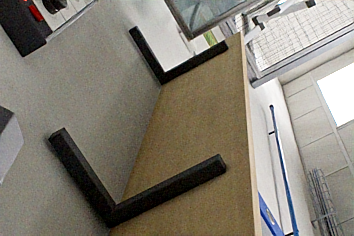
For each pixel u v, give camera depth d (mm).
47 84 1066
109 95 1330
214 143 1086
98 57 1384
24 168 862
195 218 859
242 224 770
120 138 1266
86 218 960
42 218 842
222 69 1526
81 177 966
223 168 941
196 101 1395
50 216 864
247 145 993
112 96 1345
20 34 1008
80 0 1288
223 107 1244
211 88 1424
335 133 4458
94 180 971
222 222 804
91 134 1137
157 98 1631
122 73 1491
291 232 2404
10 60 981
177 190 960
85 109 1168
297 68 6002
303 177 3982
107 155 1159
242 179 888
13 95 934
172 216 907
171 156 1150
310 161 4286
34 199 846
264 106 3890
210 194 903
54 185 917
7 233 752
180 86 1609
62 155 956
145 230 915
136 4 1984
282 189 2927
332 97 5068
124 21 1744
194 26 2046
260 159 2759
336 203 3622
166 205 956
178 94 1544
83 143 1085
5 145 52
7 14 998
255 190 863
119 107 1352
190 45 2424
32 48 1015
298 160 4198
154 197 968
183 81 1641
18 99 943
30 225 807
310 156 4355
